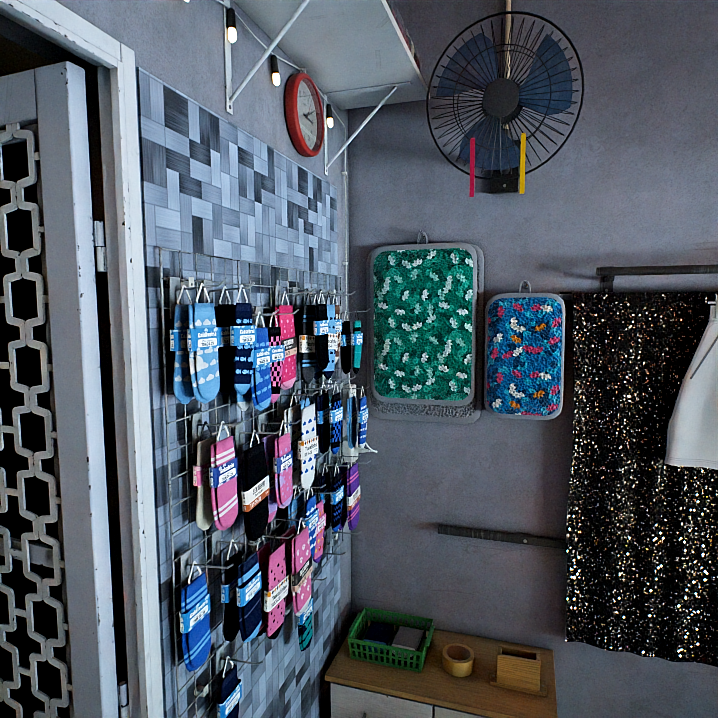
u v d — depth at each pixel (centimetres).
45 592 94.3
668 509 161.8
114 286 87.4
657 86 156.1
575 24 161.0
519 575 181.8
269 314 110.3
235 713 111.6
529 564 180.4
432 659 175.4
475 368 177.4
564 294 164.8
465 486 184.5
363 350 191.2
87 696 92.1
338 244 179.2
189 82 100.5
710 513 158.6
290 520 130.4
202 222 104.7
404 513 192.3
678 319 155.2
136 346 87.6
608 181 162.3
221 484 97.5
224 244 112.3
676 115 155.3
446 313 176.7
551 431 174.2
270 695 138.1
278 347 122.2
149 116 89.6
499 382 171.6
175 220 96.8
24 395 91.6
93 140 89.7
